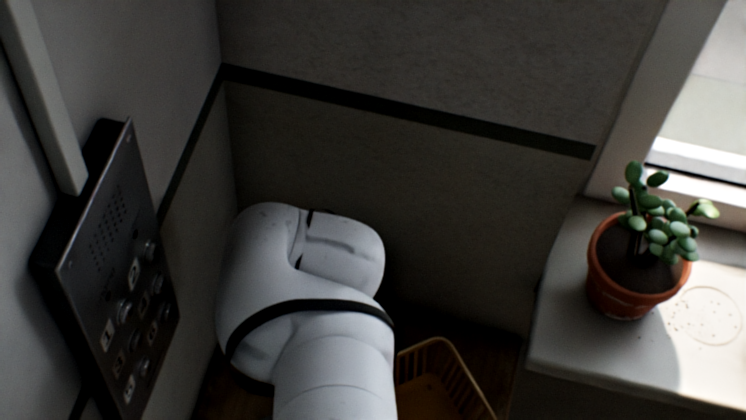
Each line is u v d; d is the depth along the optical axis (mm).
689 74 968
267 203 774
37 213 592
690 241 929
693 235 958
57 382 693
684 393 1051
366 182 1033
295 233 753
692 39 927
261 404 1177
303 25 852
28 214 579
